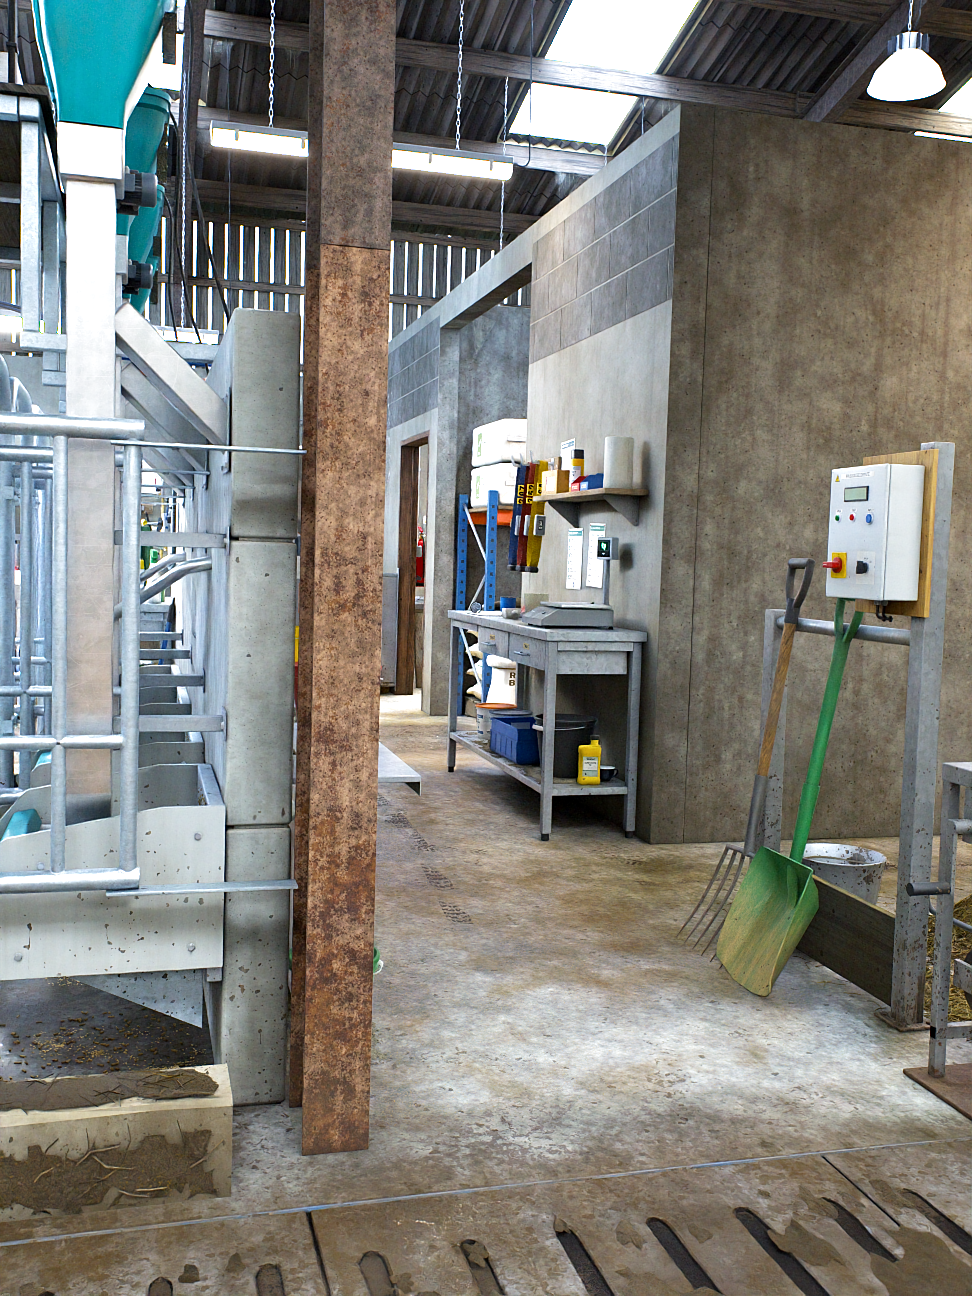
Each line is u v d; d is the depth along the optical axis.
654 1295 2.040
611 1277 2.093
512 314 9.235
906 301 5.383
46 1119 2.224
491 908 4.240
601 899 4.394
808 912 3.430
